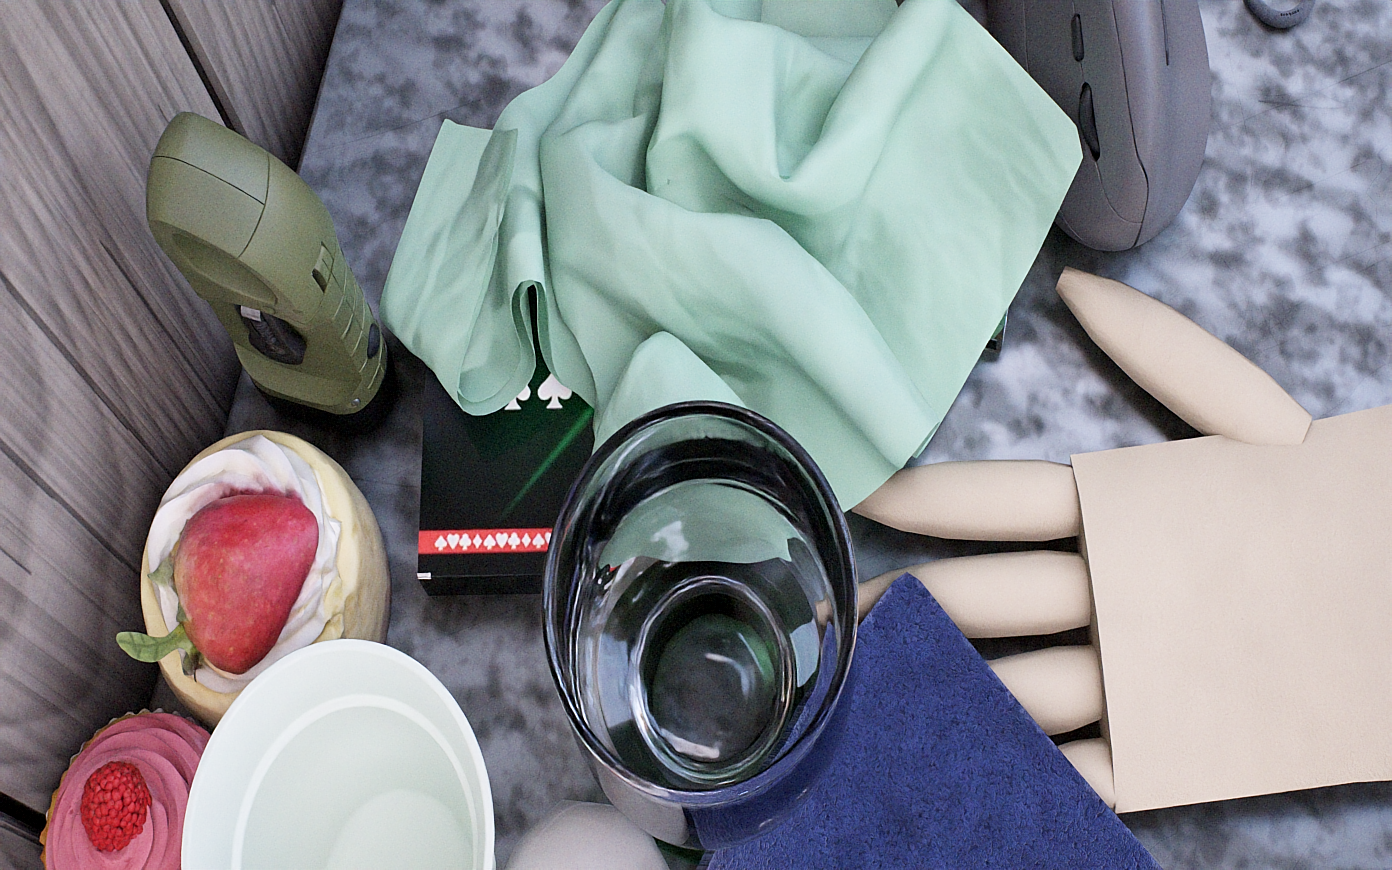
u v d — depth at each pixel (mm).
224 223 490
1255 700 544
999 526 570
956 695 551
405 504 600
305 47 655
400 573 594
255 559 530
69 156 496
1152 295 599
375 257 623
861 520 587
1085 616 562
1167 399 579
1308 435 569
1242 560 553
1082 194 577
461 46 641
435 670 585
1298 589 549
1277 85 614
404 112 636
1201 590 551
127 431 563
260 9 609
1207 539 556
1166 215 587
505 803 572
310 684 503
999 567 565
